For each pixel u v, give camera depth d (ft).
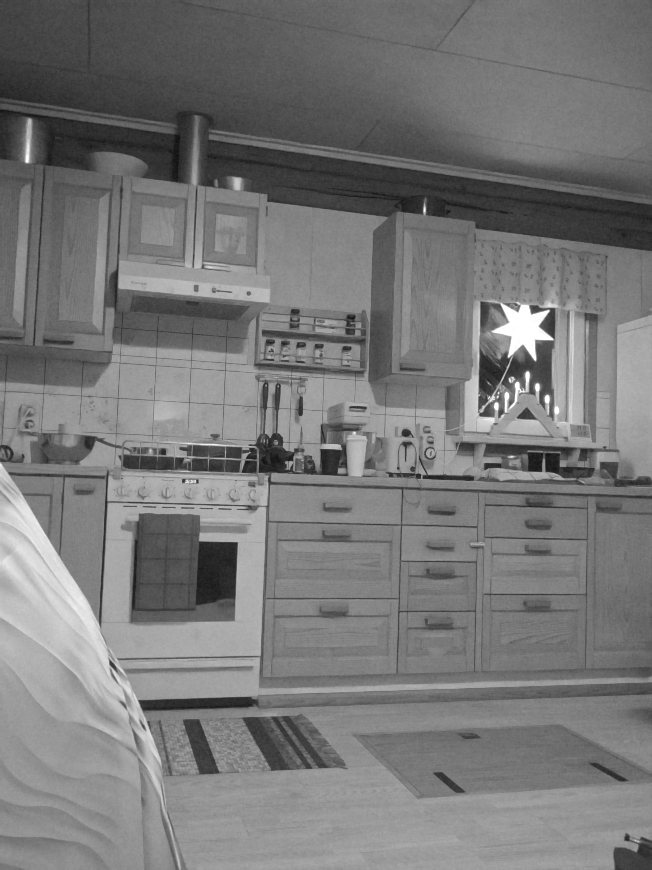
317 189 12.953
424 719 10.233
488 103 11.311
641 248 14.521
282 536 10.539
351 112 11.725
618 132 12.061
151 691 10.008
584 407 13.985
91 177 10.984
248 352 12.494
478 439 13.005
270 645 10.424
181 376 12.205
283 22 9.521
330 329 12.687
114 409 11.920
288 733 9.392
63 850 0.811
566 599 11.575
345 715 10.287
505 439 13.131
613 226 14.363
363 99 11.323
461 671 11.092
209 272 10.895
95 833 0.825
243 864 6.129
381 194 13.228
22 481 9.740
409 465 11.903
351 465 10.911
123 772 0.842
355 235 13.061
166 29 9.754
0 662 0.790
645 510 11.999
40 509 9.790
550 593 11.514
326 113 11.784
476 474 11.702
